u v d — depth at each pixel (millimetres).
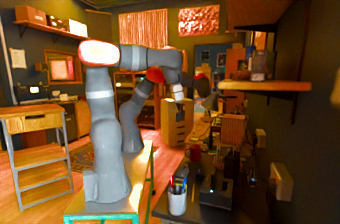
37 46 3495
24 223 1661
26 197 1919
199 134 1824
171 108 3275
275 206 860
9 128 1642
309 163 540
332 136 430
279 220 786
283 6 798
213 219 727
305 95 600
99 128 923
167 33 4473
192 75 4525
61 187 2091
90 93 903
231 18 962
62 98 3814
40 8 3504
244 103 2531
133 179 1209
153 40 4565
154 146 3468
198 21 4180
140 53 925
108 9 4840
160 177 2413
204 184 849
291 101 732
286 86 547
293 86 542
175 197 729
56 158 1927
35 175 1986
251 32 2491
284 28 905
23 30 3246
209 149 1424
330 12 476
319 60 519
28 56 3352
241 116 1548
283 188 666
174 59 948
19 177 1947
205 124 2203
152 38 4562
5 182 2307
